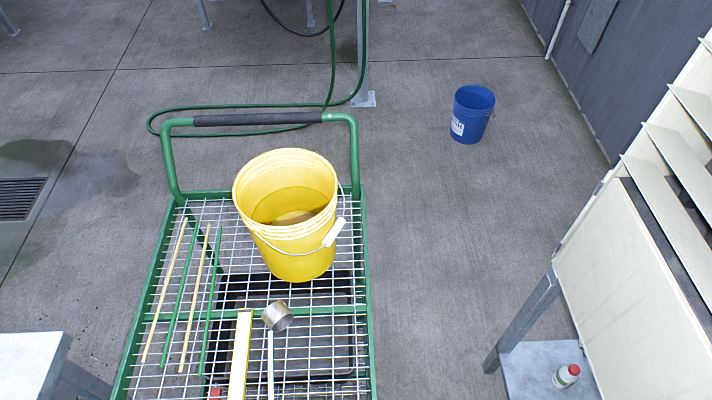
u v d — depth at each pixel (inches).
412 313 71.97
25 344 33.45
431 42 123.19
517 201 86.61
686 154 26.38
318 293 63.55
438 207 85.88
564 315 71.48
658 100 77.90
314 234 35.67
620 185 31.08
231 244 80.94
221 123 44.03
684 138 28.65
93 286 75.77
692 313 24.96
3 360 32.69
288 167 40.04
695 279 23.63
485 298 73.54
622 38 87.53
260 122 44.12
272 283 61.31
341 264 77.99
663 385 27.15
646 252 28.27
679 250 24.83
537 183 89.53
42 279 76.75
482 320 71.10
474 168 92.38
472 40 123.60
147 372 66.43
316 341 59.12
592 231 34.54
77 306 73.43
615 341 32.02
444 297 73.71
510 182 89.78
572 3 106.58
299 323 60.76
